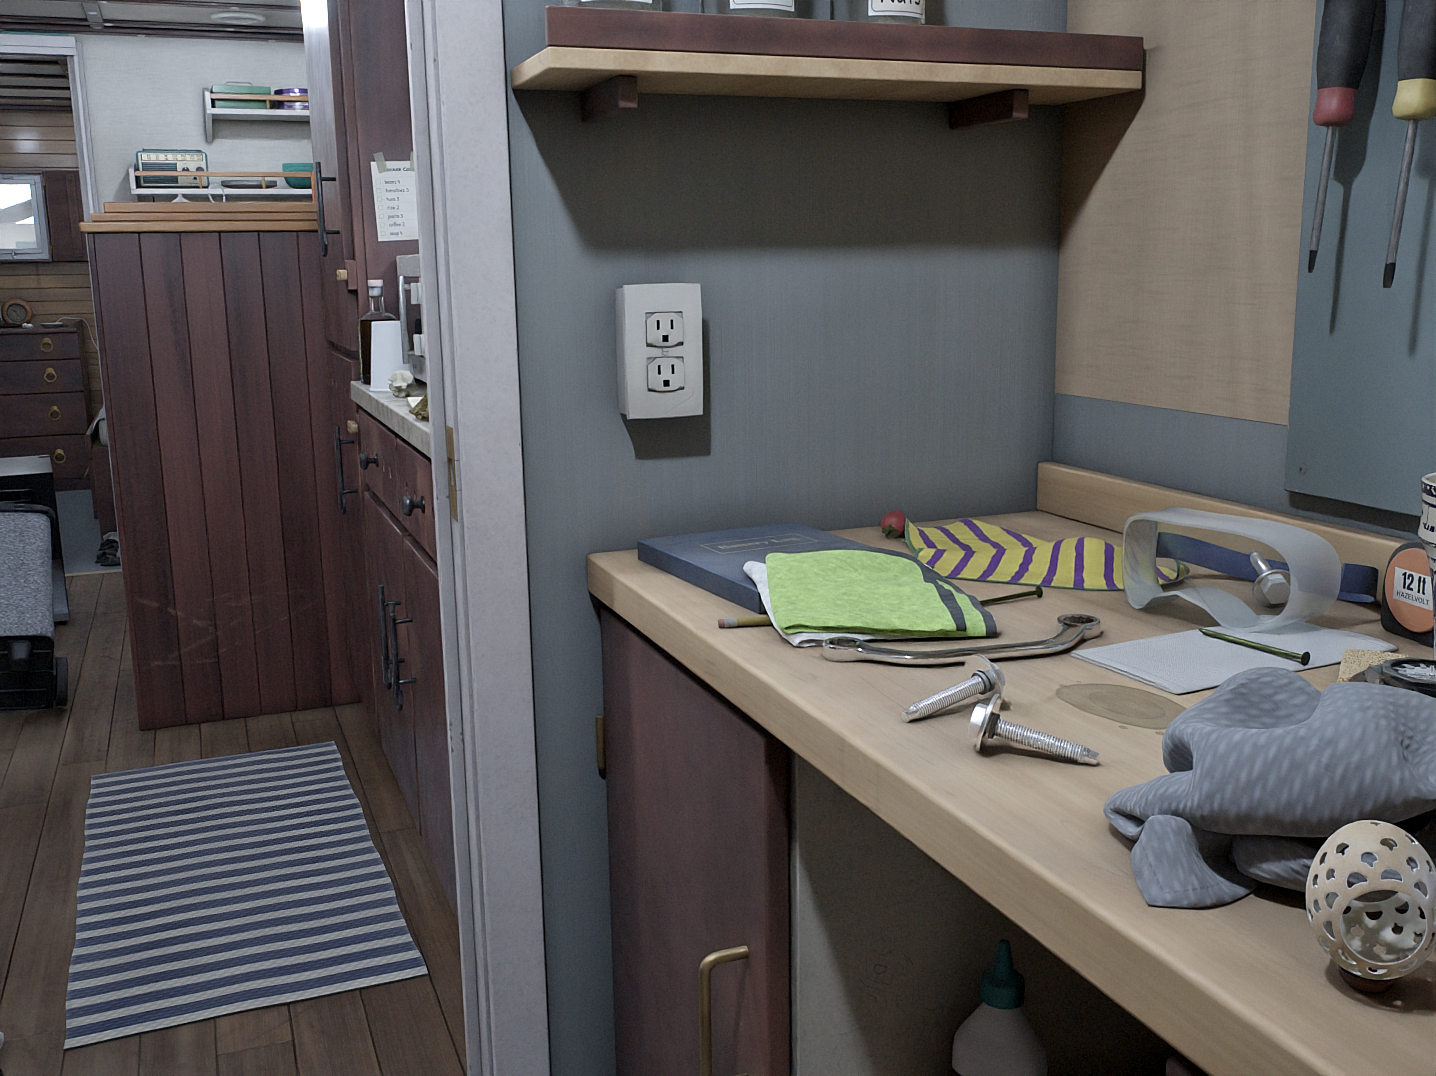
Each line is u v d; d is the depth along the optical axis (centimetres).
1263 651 87.8
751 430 126.4
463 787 126.1
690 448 124.5
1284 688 60.4
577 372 119.3
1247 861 55.0
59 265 729.1
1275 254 108.5
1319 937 47.6
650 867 115.4
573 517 121.6
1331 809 51.9
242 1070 195.8
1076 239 132.3
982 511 137.3
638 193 118.4
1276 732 53.9
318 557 348.9
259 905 245.4
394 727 274.8
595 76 105.7
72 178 711.4
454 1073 194.2
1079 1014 102.1
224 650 344.5
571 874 127.8
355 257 283.3
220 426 334.5
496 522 117.7
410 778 258.1
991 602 101.6
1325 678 83.0
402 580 244.2
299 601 349.1
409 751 256.0
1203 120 114.7
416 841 272.6
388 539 257.6
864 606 94.9
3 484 427.8
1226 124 112.3
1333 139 96.0
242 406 335.5
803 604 95.3
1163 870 55.2
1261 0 107.5
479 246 113.0
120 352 323.3
